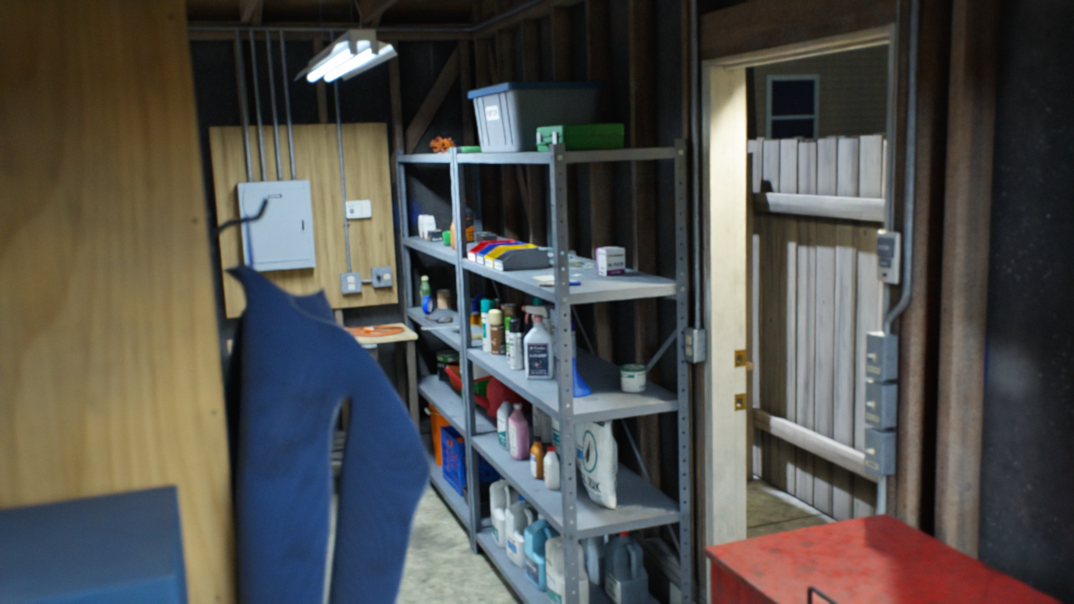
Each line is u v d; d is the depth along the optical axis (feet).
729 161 10.213
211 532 4.760
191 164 4.485
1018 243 6.853
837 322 14.786
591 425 11.331
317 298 4.943
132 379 4.536
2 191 4.248
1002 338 7.072
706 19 9.988
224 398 5.101
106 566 3.402
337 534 5.008
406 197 17.900
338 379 4.845
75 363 4.445
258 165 16.886
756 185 16.555
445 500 16.833
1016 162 6.806
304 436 4.847
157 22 4.354
